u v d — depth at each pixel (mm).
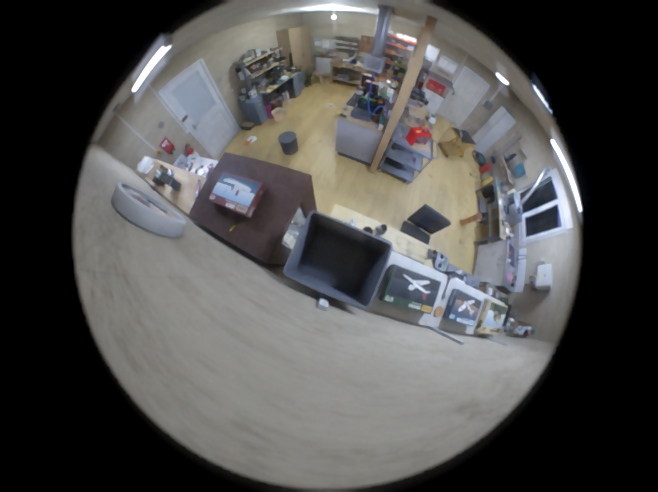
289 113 2843
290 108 2888
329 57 2558
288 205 576
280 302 283
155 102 609
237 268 357
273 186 593
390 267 562
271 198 583
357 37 1639
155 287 87
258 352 109
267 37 1242
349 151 2367
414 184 2471
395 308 539
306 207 750
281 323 196
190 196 681
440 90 2088
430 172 2538
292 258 457
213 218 568
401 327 436
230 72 1437
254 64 1637
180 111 1161
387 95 1769
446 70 1510
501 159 1908
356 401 80
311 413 58
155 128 905
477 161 2661
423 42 343
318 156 2560
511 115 995
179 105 1064
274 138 2671
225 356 81
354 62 2406
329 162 2534
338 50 2240
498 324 433
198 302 126
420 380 121
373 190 2432
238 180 552
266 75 2159
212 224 563
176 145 1487
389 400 83
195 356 60
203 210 577
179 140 1493
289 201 580
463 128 2856
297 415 53
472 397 54
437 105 2582
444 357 206
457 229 2314
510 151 1517
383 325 401
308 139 2648
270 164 615
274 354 118
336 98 2974
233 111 2246
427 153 1687
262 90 2124
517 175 1371
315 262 574
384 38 546
